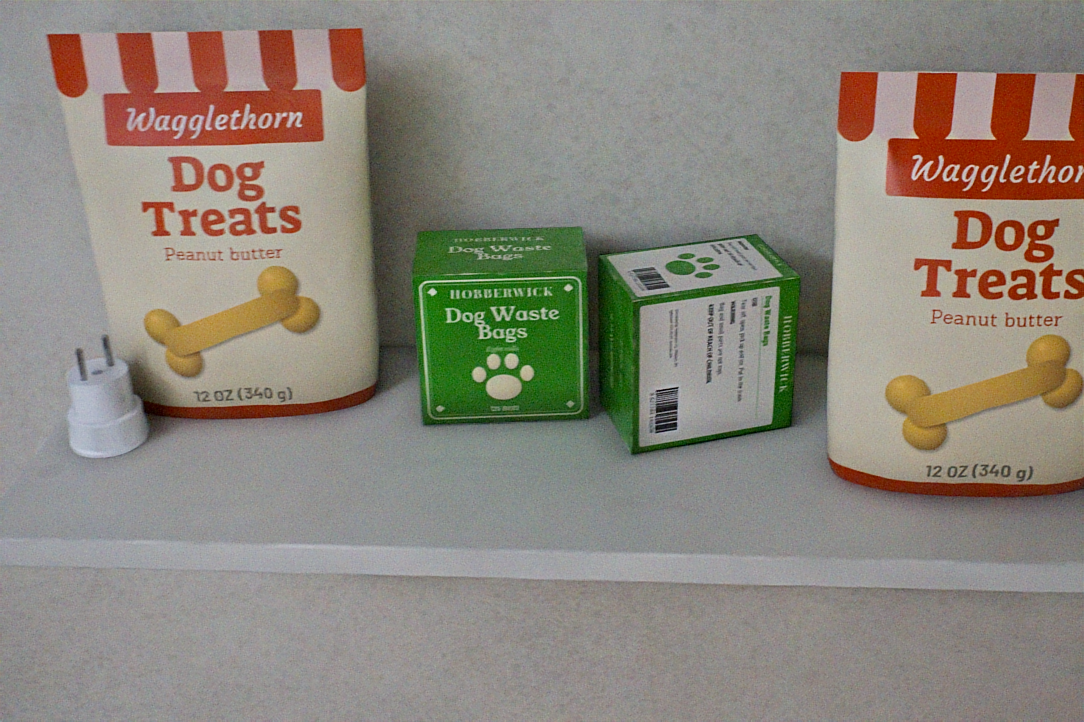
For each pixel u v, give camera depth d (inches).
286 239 29.95
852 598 37.97
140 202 29.57
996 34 30.81
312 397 31.56
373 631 39.29
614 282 29.64
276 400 31.48
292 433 31.16
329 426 31.43
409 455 30.30
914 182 26.37
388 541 27.41
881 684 39.28
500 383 31.05
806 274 33.66
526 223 33.41
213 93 29.19
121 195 29.56
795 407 32.11
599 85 31.77
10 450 37.10
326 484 29.27
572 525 27.88
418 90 32.03
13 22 31.76
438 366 30.75
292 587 38.72
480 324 30.34
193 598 39.07
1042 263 26.54
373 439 30.91
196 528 27.84
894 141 26.28
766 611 38.31
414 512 28.32
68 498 28.84
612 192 32.94
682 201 32.96
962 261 26.59
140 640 39.85
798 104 31.75
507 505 28.53
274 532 27.71
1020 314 26.79
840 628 38.46
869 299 27.19
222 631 39.56
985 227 26.36
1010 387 27.40
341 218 30.14
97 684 40.68
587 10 31.00
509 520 28.05
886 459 28.48
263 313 30.46
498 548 27.19
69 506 28.57
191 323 30.48
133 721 41.27
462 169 32.86
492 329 30.41
